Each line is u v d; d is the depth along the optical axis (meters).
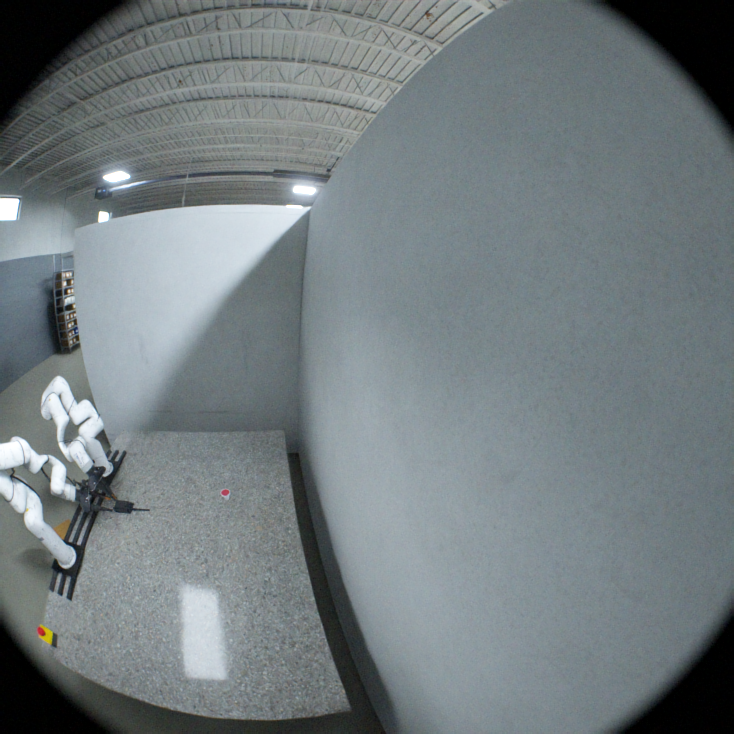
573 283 0.153
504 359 0.234
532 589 0.159
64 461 1.435
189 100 1.942
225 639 0.451
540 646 0.116
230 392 2.223
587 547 0.122
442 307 0.330
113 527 0.647
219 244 1.700
